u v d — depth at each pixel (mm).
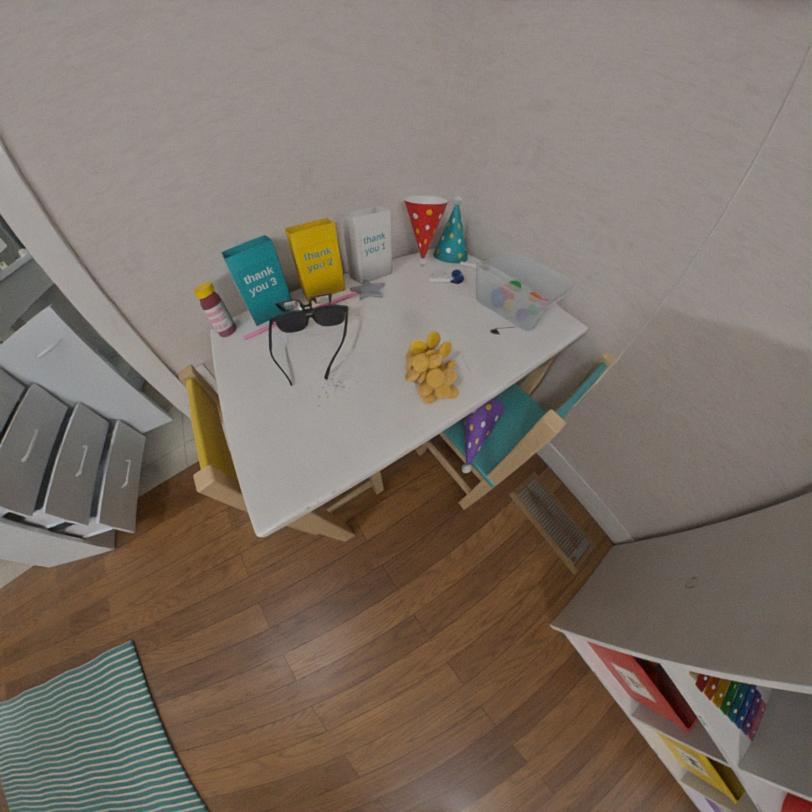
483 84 299
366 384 357
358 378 364
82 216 190
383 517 718
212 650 478
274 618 550
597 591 484
